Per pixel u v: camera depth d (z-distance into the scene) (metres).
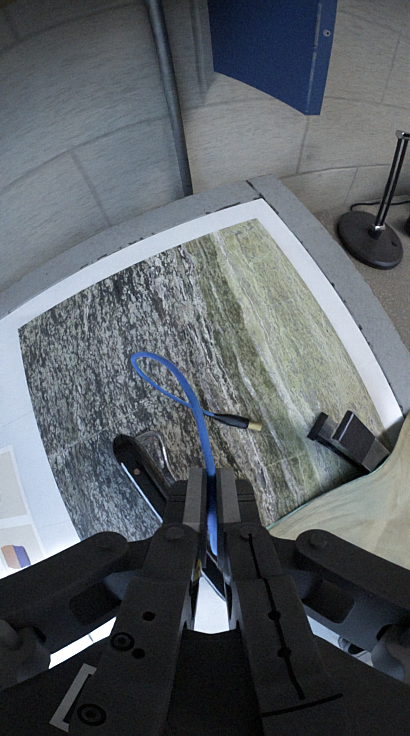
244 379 0.282
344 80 0.245
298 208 0.331
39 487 0.273
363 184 0.563
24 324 0.321
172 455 0.270
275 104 0.300
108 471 0.270
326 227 0.528
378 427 0.257
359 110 0.317
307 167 0.469
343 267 0.304
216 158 0.394
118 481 0.267
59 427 0.285
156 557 0.060
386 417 0.261
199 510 0.082
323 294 0.299
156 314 0.306
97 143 0.285
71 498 0.266
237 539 0.067
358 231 0.499
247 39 0.132
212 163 0.403
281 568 0.055
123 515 0.258
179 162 0.361
